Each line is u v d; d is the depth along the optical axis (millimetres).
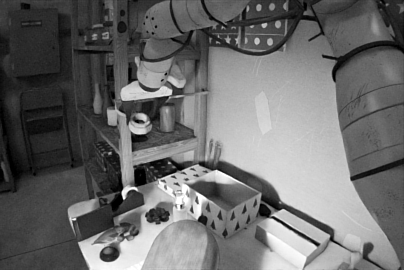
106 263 608
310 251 599
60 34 2364
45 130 2462
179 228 522
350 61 235
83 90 2670
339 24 279
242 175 1002
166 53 543
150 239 712
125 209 822
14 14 1869
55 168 2596
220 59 996
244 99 929
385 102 180
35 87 2285
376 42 214
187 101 1229
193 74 1154
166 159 1412
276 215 753
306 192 770
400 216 168
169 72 619
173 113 1169
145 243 695
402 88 176
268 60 812
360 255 536
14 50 1957
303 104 736
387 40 212
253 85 883
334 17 287
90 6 2420
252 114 910
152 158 1017
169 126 1174
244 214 754
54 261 1403
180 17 431
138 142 1045
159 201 901
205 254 473
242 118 954
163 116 1161
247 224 783
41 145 2527
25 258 1377
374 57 210
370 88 192
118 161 1432
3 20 1987
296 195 804
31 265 1333
